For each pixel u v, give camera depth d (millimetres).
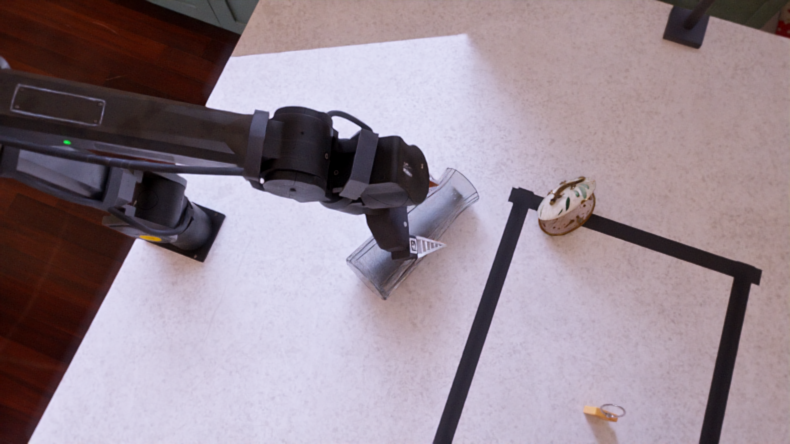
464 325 792
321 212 840
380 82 897
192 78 1919
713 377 770
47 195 1812
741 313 792
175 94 1903
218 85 899
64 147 568
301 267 818
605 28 918
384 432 756
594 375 772
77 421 765
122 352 789
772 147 858
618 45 909
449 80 896
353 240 828
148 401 771
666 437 750
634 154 858
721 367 773
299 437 756
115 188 623
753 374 770
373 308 801
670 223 828
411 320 795
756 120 870
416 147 529
